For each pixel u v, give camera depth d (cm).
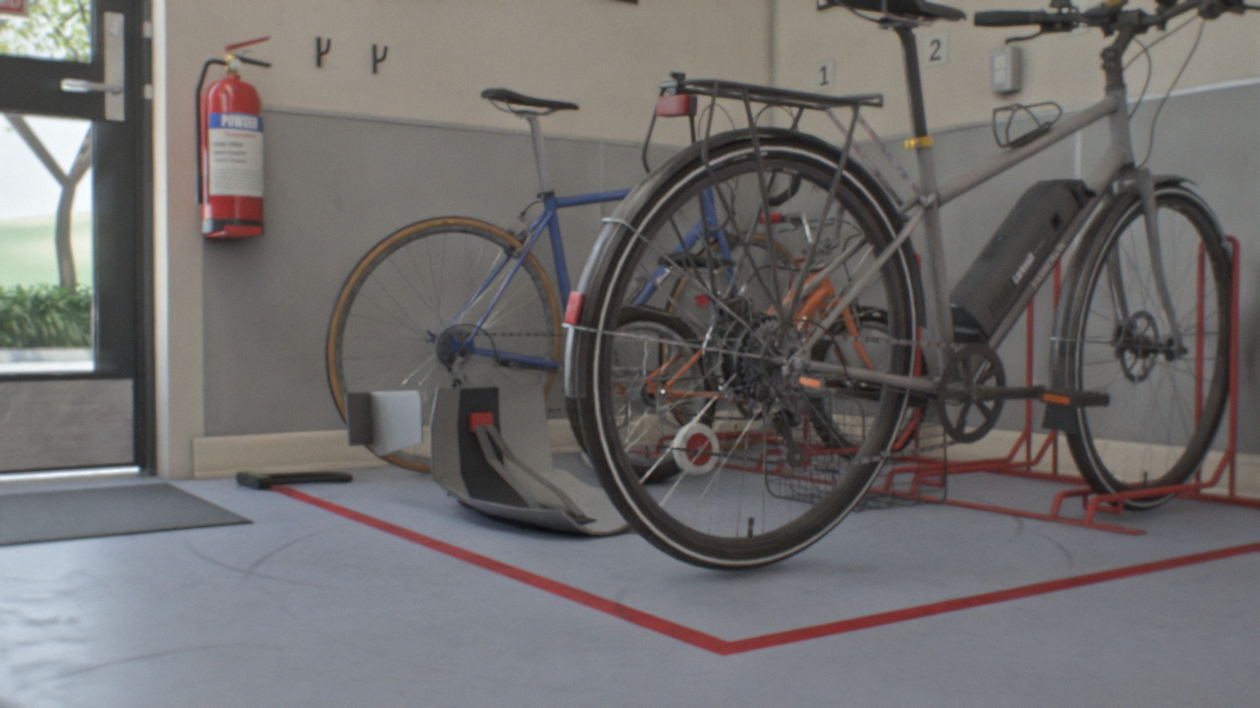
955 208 355.6
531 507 244.4
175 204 311.4
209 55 315.1
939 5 209.2
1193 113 294.9
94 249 320.1
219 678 142.0
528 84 367.8
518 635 161.4
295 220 328.8
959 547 223.9
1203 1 229.7
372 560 210.7
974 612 174.7
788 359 192.8
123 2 321.6
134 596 183.3
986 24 262.6
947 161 357.8
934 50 361.0
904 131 371.7
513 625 166.7
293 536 233.3
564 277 336.9
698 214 404.8
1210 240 271.3
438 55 351.1
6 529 237.4
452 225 316.0
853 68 389.1
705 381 316.9
